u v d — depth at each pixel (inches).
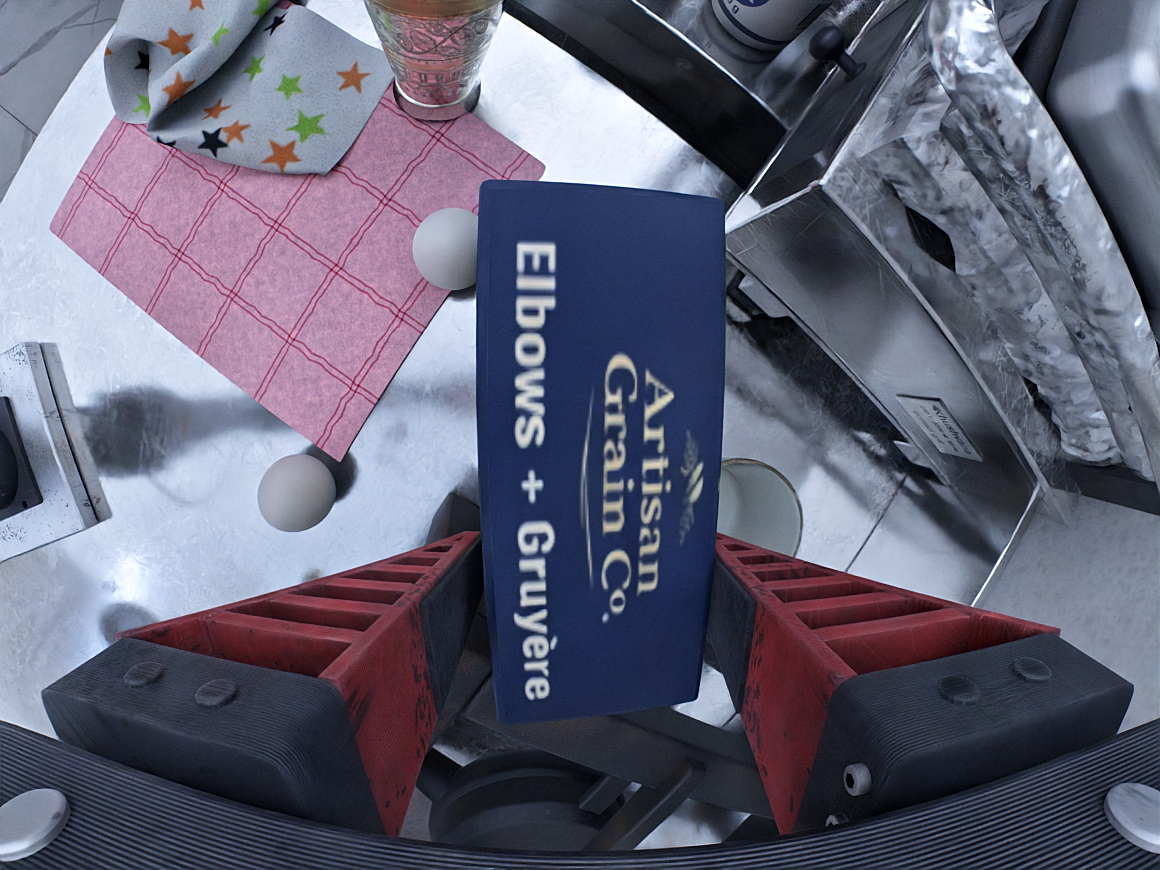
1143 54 2.52
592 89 10.45
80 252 8.23
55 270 8.21
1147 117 2.78
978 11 2.83
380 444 10.76
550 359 3.07
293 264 9.63
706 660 13.40
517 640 3.31
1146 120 2.80
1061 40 3.75
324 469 9.71
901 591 2.53
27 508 8.14
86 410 8.94
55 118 7.48
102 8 28.32
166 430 9.56
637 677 3.58
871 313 7.99
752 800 7.85
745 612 2.79
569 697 3.48
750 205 8.54
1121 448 6.43
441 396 10.90
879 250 6.26
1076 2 3.75
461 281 9.13
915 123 5.04
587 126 10.58
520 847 8.27
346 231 9.77
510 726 6.52
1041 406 7.50
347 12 8.89
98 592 9.54
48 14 26.65
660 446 3.33
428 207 10.07
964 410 8.29
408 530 11.17
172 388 9.47
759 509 11.67
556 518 3.24
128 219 8.45
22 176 7.50
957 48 3.07
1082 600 7.80
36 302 8.18
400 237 10.05
